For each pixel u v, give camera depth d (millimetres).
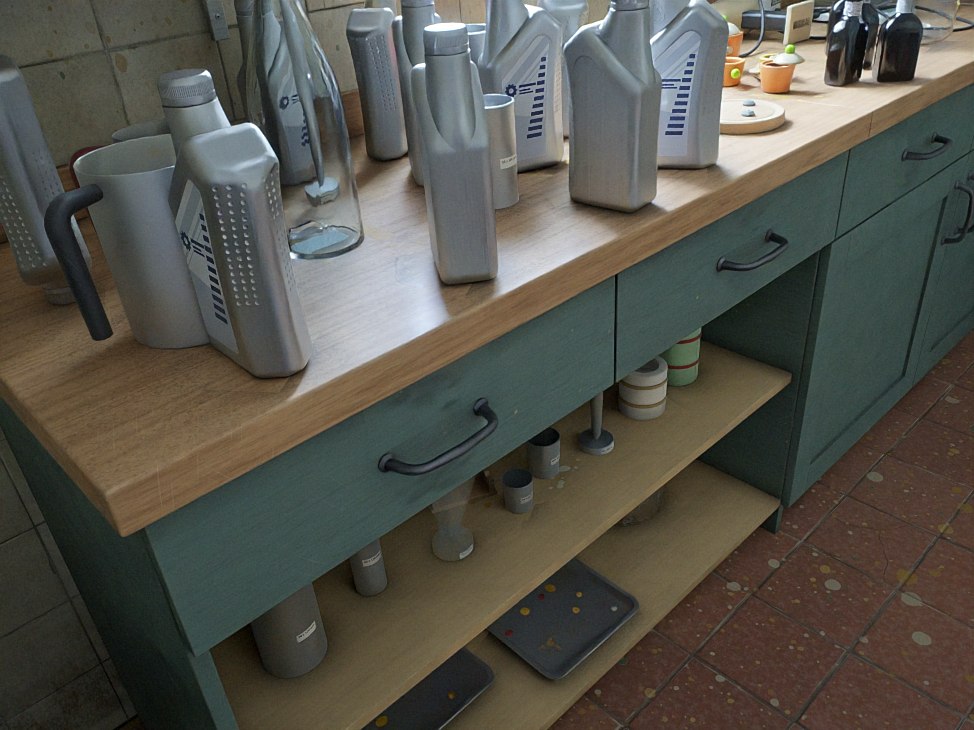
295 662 1020
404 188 1092
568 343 949
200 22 1117
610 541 1626
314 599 1019
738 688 1436
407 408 799
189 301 729
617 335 1016
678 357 1499
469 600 1120
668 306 1077
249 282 644
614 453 1373
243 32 1026
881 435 2013
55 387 709
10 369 742
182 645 733
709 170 1069
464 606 1111
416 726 1301
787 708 1396
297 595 977
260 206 612
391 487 823
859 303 1590
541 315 896
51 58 1008
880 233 1518
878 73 1381
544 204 1005
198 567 689
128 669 1207
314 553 779
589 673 1366
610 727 1389
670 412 1463
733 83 1428
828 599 1590
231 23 1147
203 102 620
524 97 1053
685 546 1600
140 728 1451
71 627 1301
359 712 982
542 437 1344
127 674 1253
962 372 2222
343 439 754
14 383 720
